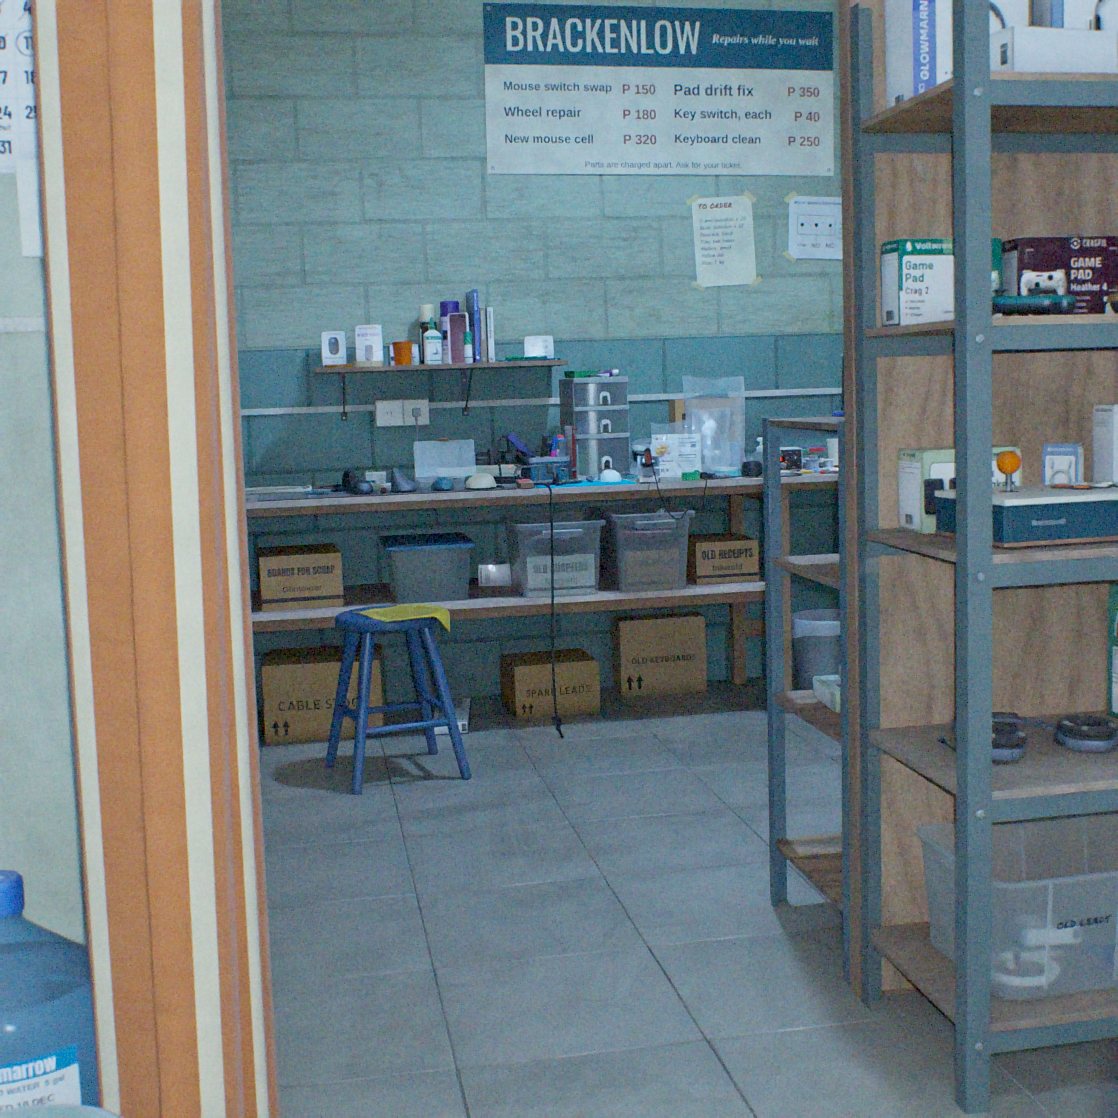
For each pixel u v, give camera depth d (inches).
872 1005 94.78
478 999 97.94
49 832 74.86
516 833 134.51
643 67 188.71
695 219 192.12
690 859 125.38
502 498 170.11
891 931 93.96
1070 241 87.79
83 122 58.37
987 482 76.17
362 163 183.92
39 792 74.55
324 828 137.98
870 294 90.16
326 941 109.28
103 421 59.81
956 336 76.29
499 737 171.80
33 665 73.82
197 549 58.31
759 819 136.11
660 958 103.89
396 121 184.08
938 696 94.17
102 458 60.02
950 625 93.78
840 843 112.22
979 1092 80.06
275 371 184.83
